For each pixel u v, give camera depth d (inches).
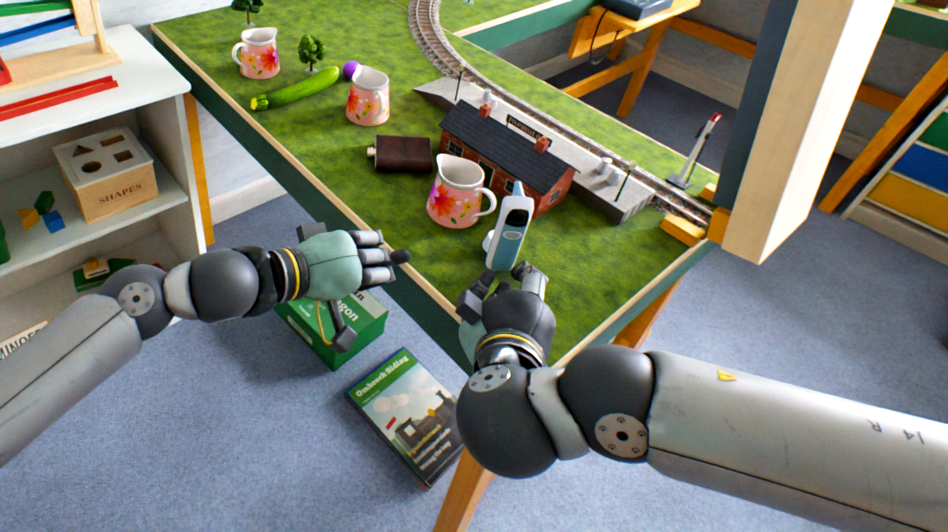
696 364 14.92
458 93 47.30
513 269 25.81
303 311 63.07
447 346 33.23
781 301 73.69
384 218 36.69
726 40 106.13
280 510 51.36
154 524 50.08
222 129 71.61
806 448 12.98
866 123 96.89
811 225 85.62
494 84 50.82
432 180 39.97
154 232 72.74
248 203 81.00
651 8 71.20
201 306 21.68
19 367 18.75
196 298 21.71
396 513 51.66
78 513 50.51
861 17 27.18
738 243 33.34
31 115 43.05
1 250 47.40
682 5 76.17
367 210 37.20
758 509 54.02
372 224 36.20
